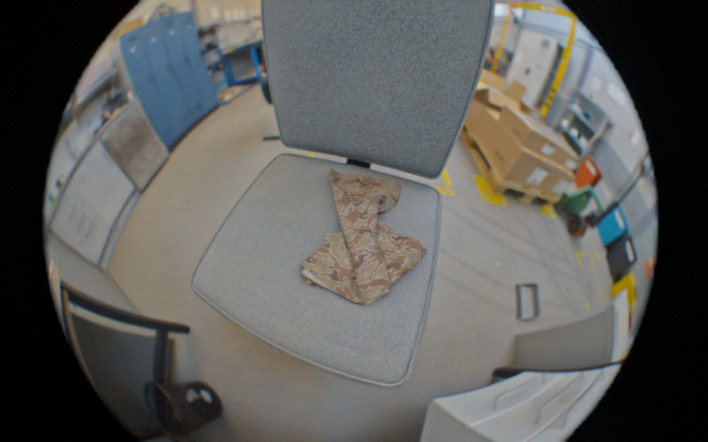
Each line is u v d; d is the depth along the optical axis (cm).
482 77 96.1
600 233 75.7
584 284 56.1
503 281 68.9
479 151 127.4
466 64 17.0
